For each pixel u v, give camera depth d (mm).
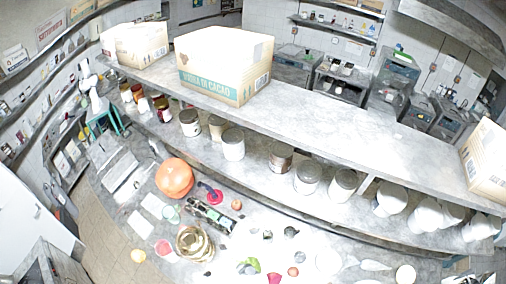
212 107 549
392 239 665
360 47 3075
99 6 1058
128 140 1239
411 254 1002
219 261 820
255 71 565
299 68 2904
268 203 1149
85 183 1419
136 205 892
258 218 1047
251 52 501
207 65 501
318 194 781
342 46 3179
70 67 1073
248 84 557
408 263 931
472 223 621
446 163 531
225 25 6079
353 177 734
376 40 2638
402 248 1013
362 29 2752
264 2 3099
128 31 587
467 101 2650
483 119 475
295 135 514
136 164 1077
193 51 489
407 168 488
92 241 944
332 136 536
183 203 1014
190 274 717
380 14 2393
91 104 1371
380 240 1052
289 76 3028
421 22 2432
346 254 968
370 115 655
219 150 861
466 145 544
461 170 516
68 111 1179
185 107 906
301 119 570
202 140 885
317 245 993
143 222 833
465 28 1555
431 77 2886
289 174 834
